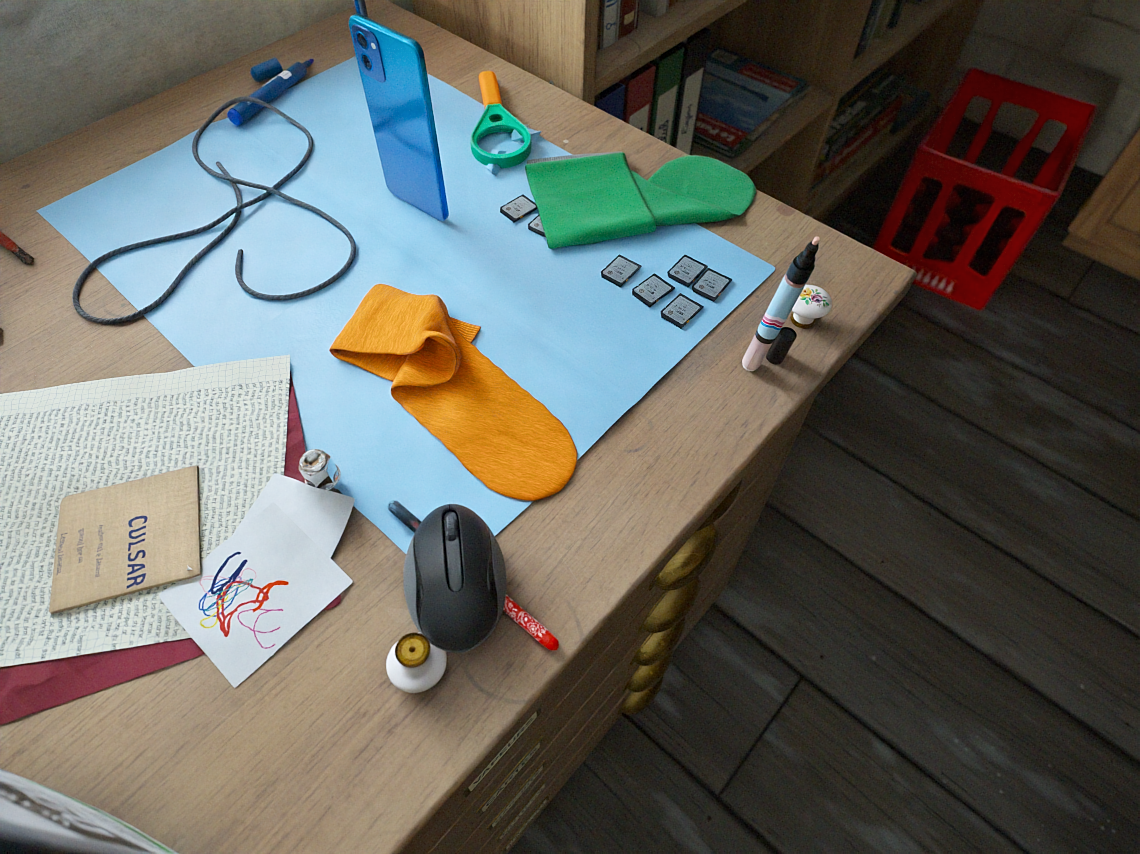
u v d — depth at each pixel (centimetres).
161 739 41.3
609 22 88.2
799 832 113.7
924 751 120.7
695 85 104.4
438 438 52.7
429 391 55.0
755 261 64.1
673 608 78.6
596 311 60.4
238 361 56.3
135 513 48.9
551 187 68.7
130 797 39.6
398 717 42.1
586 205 67.2
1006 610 134.8
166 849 35.8
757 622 133.0
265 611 45.3
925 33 202.6
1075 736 122.3
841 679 127.3
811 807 115.7
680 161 72.0
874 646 130.7
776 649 130.3
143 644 44.2
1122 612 134.8
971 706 124.9
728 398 55.6
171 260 63.5
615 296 61.5
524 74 81.3
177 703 42.4
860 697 125.6
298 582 46.4
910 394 163.5
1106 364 169.2
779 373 57.0
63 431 52.8
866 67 154.0
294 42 84.6
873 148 198.1
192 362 56.8
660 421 54.3
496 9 86.3
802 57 147.6
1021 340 173.2
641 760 119.4
